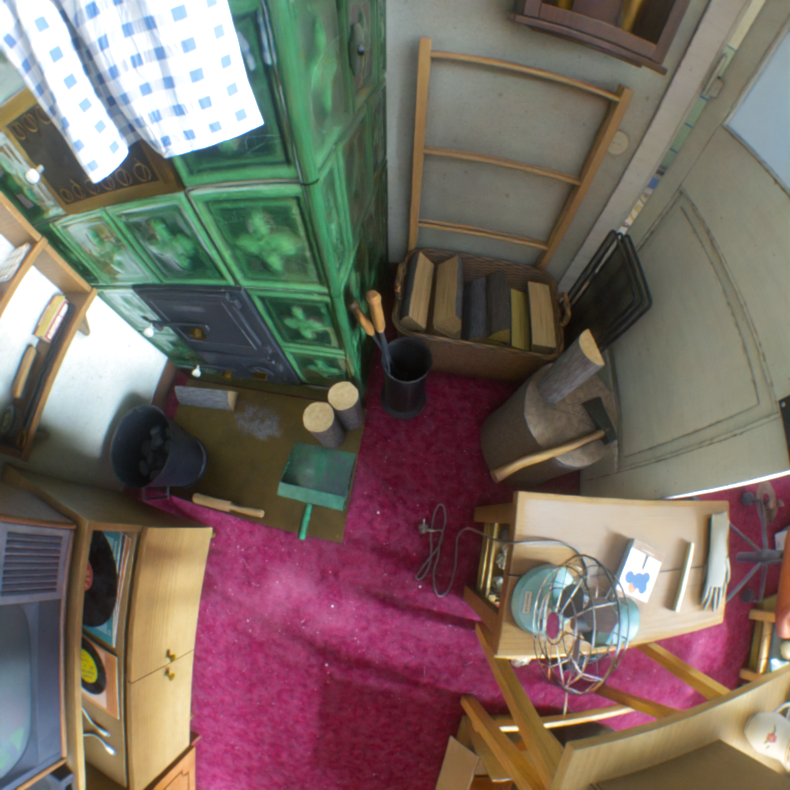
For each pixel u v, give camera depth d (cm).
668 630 49.1
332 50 28.1
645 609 52.0
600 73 47.2
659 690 71.5
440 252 110.6
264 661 82.6
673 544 57.4
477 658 84.7
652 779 15.0
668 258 68.4
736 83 28.0
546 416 77.1
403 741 71.9
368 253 82.1
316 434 93.8
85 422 75.8
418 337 97.0
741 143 33.8
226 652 82.7
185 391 111.7
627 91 45.2
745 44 21.0
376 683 81.4
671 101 44.6
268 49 19.6
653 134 55.6
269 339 78.6
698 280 57.0
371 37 39.6
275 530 100.6
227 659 81.6
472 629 88.8
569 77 49.5
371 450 111.9
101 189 33.8
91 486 76.1
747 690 19.6
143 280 59.8
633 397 83.5
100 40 9.9
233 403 115.7
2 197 27.5
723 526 55.3
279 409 116.8
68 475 68.6
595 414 75.9
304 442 112.3
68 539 38.5
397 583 95.1
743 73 25.1
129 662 45.5
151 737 42.3
